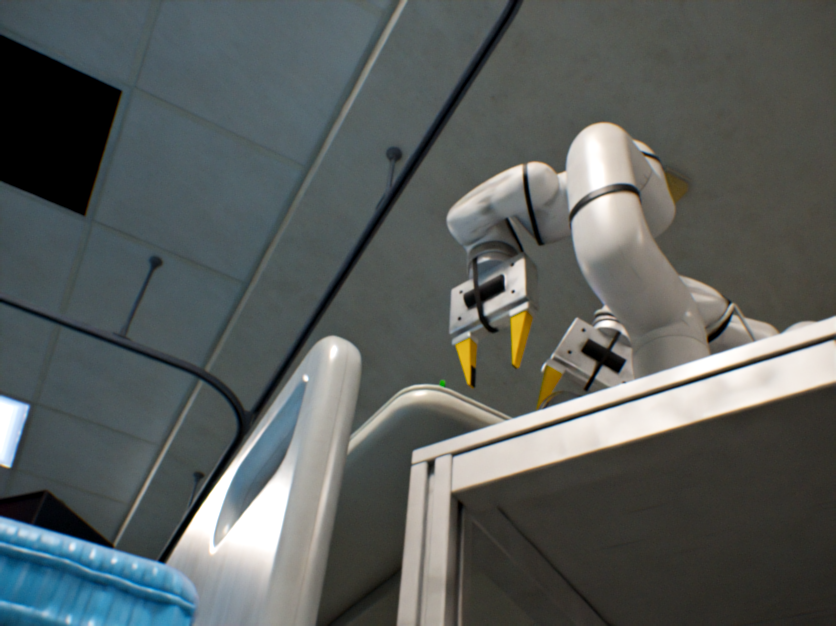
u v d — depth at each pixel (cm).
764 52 214.2
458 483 65.7
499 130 235.8
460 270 274.3
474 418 87.6
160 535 411.6
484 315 109.4
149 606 57.7
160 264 300.8
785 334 57.8
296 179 271.2
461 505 67.0
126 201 282.4
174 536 357.5
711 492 69.5
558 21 212.0
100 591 56.2
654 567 78.8
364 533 104.2
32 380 355.1
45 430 380.6
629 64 219.0
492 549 71.1
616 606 84.8
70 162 272.0
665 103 226.3
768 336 127.9
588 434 61.7
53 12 235.5
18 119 261.5
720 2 205.8
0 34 241.2
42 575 54.7
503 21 187.2
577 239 87.3
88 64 246.4
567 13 210.4
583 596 83.8
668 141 234.6
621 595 83.1
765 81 219.8
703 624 86.3
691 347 82.0
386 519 101.5
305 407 73.0
